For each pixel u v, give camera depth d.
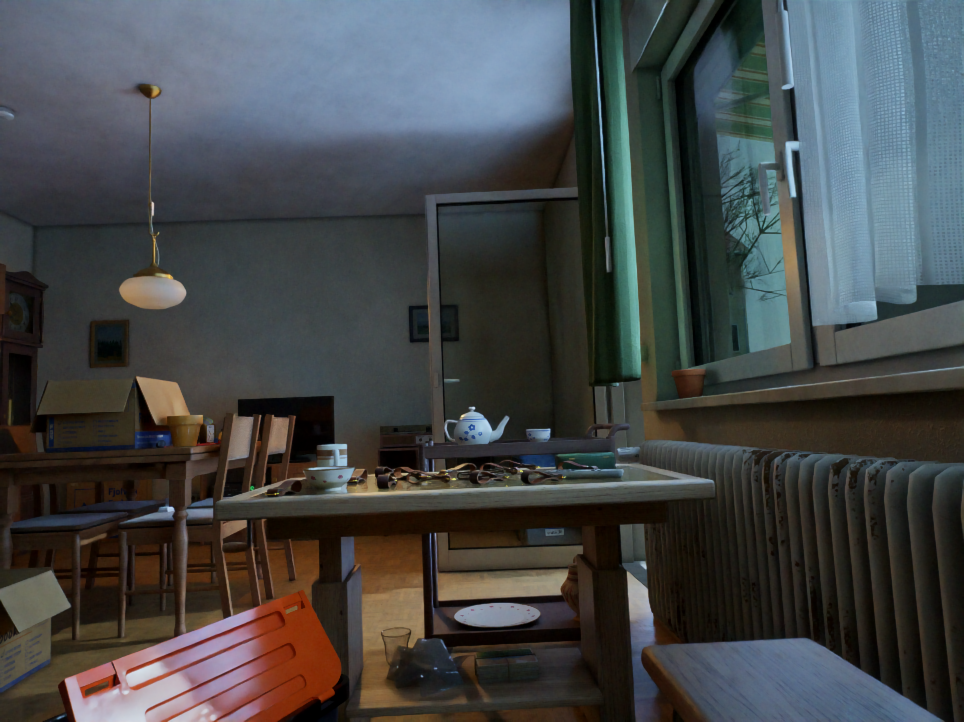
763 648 0.584
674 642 2.409
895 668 0.977
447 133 4.117
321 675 1.275
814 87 0.906
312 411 5.198
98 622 2.973
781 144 1.701
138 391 2.814
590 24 2.604
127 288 3.212
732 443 1.884
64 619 3.045
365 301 5.587
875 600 0.997
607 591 1.606
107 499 5.269
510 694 1.555
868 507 1.007
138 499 5.275
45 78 3.309
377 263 5.621
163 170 4.514
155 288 3.220
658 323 2.607
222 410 5.473
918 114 0.730
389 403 5.509
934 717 0.443
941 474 0.867
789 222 1.675
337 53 3.191
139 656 1.016
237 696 1.107
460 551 3.704
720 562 1.627
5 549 2.686
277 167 4.541
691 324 2.492
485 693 1.567
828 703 0.470
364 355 5.543
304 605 1.348
